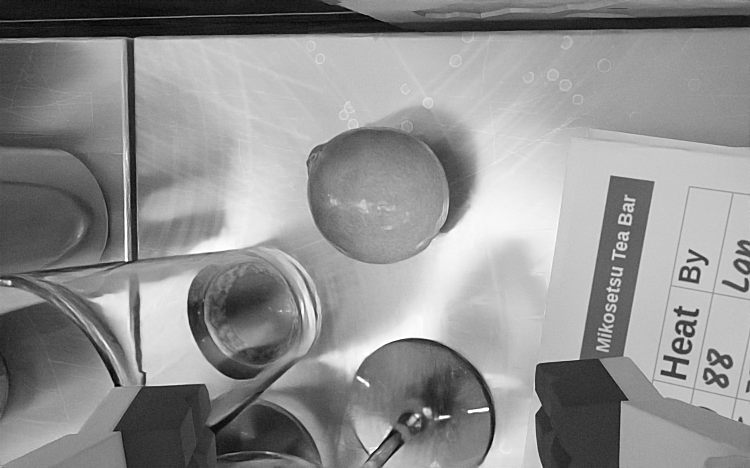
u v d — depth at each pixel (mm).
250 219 357
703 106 280
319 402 357
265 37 342
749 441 89
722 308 264
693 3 273
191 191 367
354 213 278
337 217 282
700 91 279
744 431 92
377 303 339
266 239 356
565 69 296
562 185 302
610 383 109
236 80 350
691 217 263
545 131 302
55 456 96
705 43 277
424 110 319
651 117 287
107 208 388
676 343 271
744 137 276
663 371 274
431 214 284
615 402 103
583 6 294
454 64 312
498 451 327
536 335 314
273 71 343
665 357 273
